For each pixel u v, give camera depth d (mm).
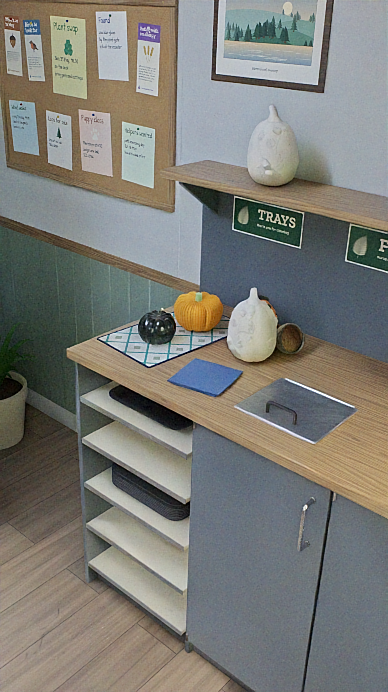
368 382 1875
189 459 2056
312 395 1784
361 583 1550
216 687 2060
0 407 2969
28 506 2766
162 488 1941
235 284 2264
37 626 2239
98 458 2232
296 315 2139
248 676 1952
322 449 1583
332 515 1542
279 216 2062
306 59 1869
